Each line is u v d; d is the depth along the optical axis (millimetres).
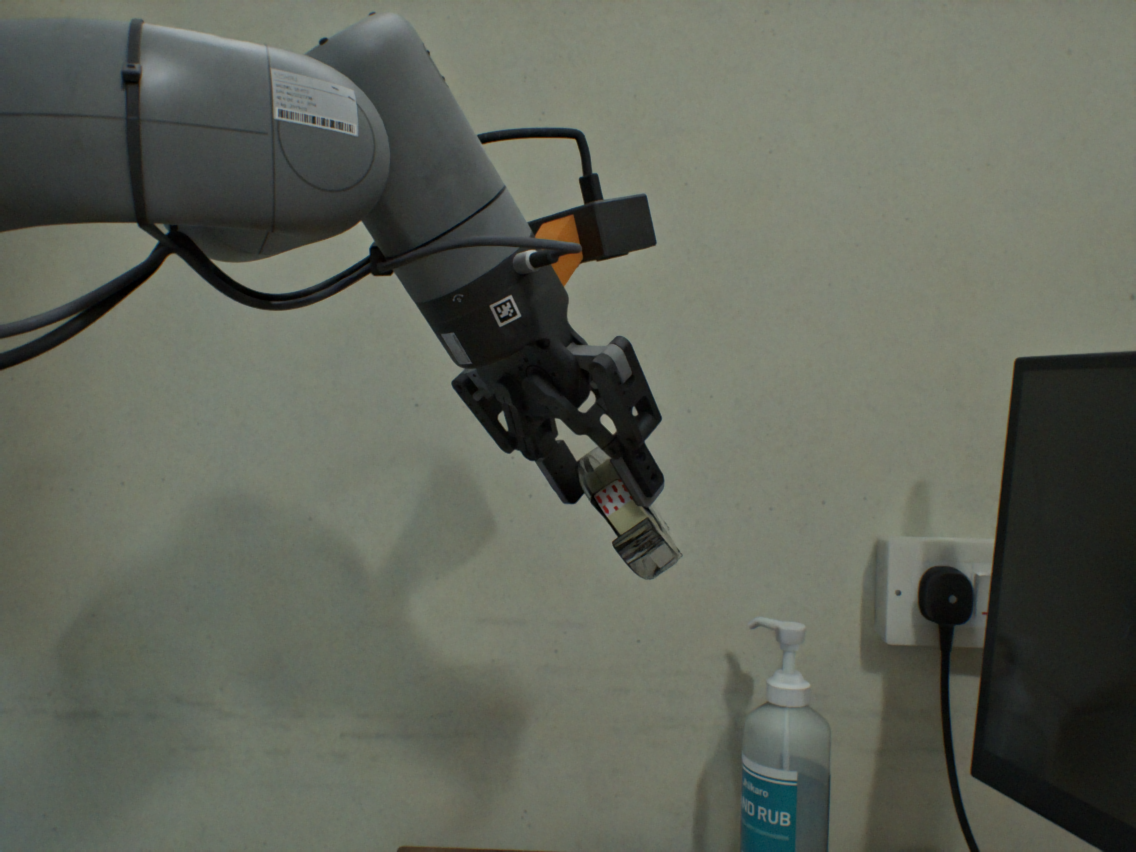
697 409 817
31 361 827
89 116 336
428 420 821
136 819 831
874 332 814
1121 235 809
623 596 821
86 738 831
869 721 818
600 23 814
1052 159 809
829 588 817
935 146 810
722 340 816
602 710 822
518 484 821
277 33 819
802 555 817
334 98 386
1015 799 646
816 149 812
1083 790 592
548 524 821
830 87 811
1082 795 592
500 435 598
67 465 827
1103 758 580
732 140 813
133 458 826
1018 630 658
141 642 828
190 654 828
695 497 818
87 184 342
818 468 816
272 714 827
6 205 344
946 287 812
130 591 828
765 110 812
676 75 813
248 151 364
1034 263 810
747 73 812
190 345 824
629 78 814
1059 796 610
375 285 820
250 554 826
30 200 343
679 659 821
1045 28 807
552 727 823
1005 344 812
